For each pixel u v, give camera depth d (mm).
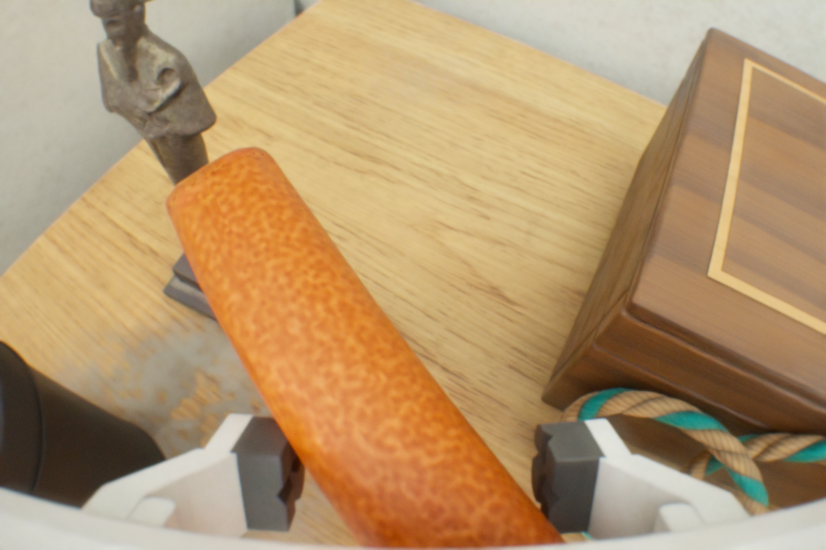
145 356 216
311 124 311
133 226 256
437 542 74
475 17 411
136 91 140
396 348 95
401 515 76
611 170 312
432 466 80
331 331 91
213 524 76
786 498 182
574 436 94
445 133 317
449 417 89
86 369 208
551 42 393
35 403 109
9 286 225
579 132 329
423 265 261
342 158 298
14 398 100
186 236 102
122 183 272
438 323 244
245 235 100
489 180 298
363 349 91
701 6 310
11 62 244
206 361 219
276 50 351
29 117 272
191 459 77
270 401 88
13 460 92
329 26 372
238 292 94
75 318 222
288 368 87
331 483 80
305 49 354
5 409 94
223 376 216
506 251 271
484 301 253
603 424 98
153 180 276
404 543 74
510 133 322
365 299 100
